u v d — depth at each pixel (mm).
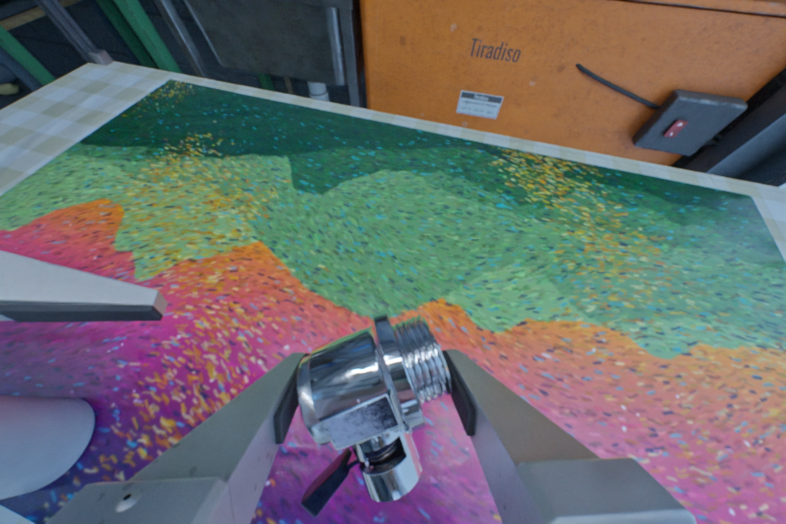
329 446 184
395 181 316
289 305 236
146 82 425
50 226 277
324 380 75
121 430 188
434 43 555
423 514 167
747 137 498
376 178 318
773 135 518
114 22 1217
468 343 221
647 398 201
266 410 67
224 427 61
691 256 267
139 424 190
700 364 214
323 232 277
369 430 76
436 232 279
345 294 242
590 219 290
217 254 262
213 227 279
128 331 223
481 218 289
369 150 344
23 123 368
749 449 186
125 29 1246
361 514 167
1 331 222
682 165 759
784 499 172
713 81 488
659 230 283
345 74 763
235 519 50
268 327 226
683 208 299
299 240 272
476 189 311
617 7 444
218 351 215
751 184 321
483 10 492
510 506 53
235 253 263
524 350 218
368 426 76
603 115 582
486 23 506
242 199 299
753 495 173
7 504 167
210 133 359
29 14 1044
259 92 414
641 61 492
